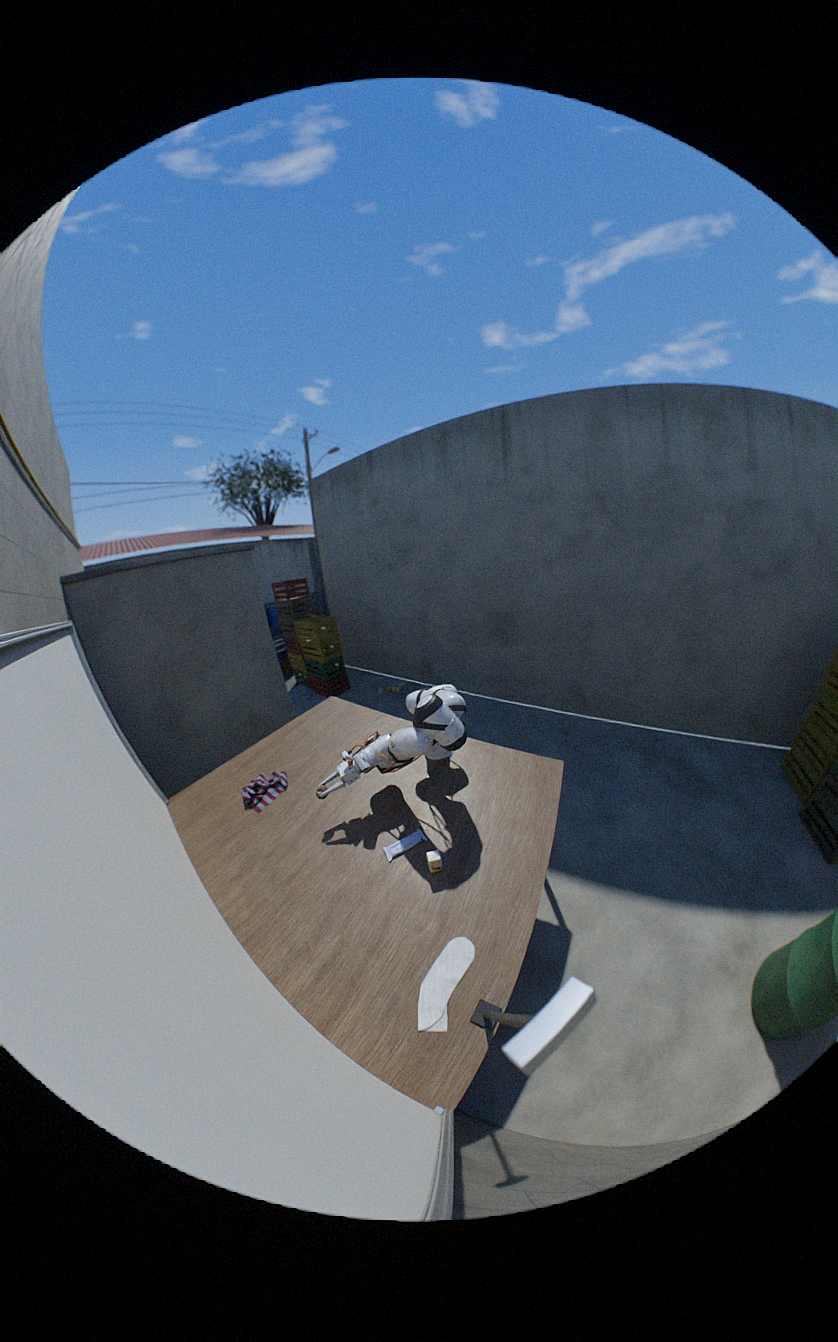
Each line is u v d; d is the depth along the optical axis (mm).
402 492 2872
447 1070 190
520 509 2261
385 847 801
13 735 142
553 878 1162
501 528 2434
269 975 383
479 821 879
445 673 3492
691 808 1270
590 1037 361
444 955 462
